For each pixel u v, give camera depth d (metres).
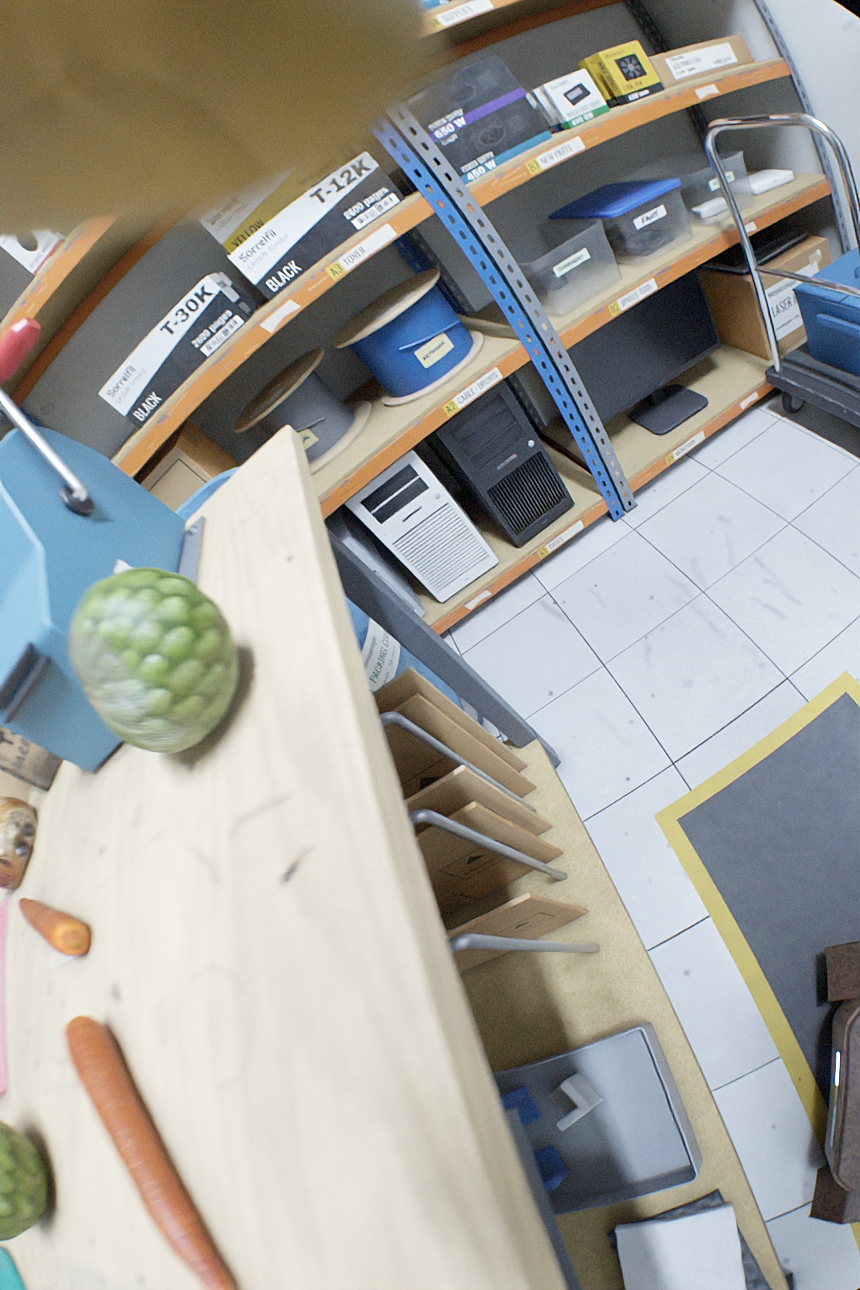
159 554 0.447
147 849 0.263
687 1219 0.330
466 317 1.204
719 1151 0.394
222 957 0.186
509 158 0.685
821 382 0.894
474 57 0.736
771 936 0.634
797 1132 0.410
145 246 0.926
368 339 0.964
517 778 0.864
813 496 0.962
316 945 0.164
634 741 0.995
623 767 0.981
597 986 0.654
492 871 0.773
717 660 0.960
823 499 0.941
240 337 0.814
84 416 1.197
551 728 1.135
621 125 0.614
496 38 0.678
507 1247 0.072
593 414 1.087
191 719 0.242
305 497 0.386
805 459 1.015
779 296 0.965
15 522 0.299
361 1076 0.126
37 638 0.277
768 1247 0.244
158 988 0.198
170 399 0.854
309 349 1.267
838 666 0.777
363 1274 0.079
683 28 0.559
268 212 0.811
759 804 0.765
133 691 0.224
